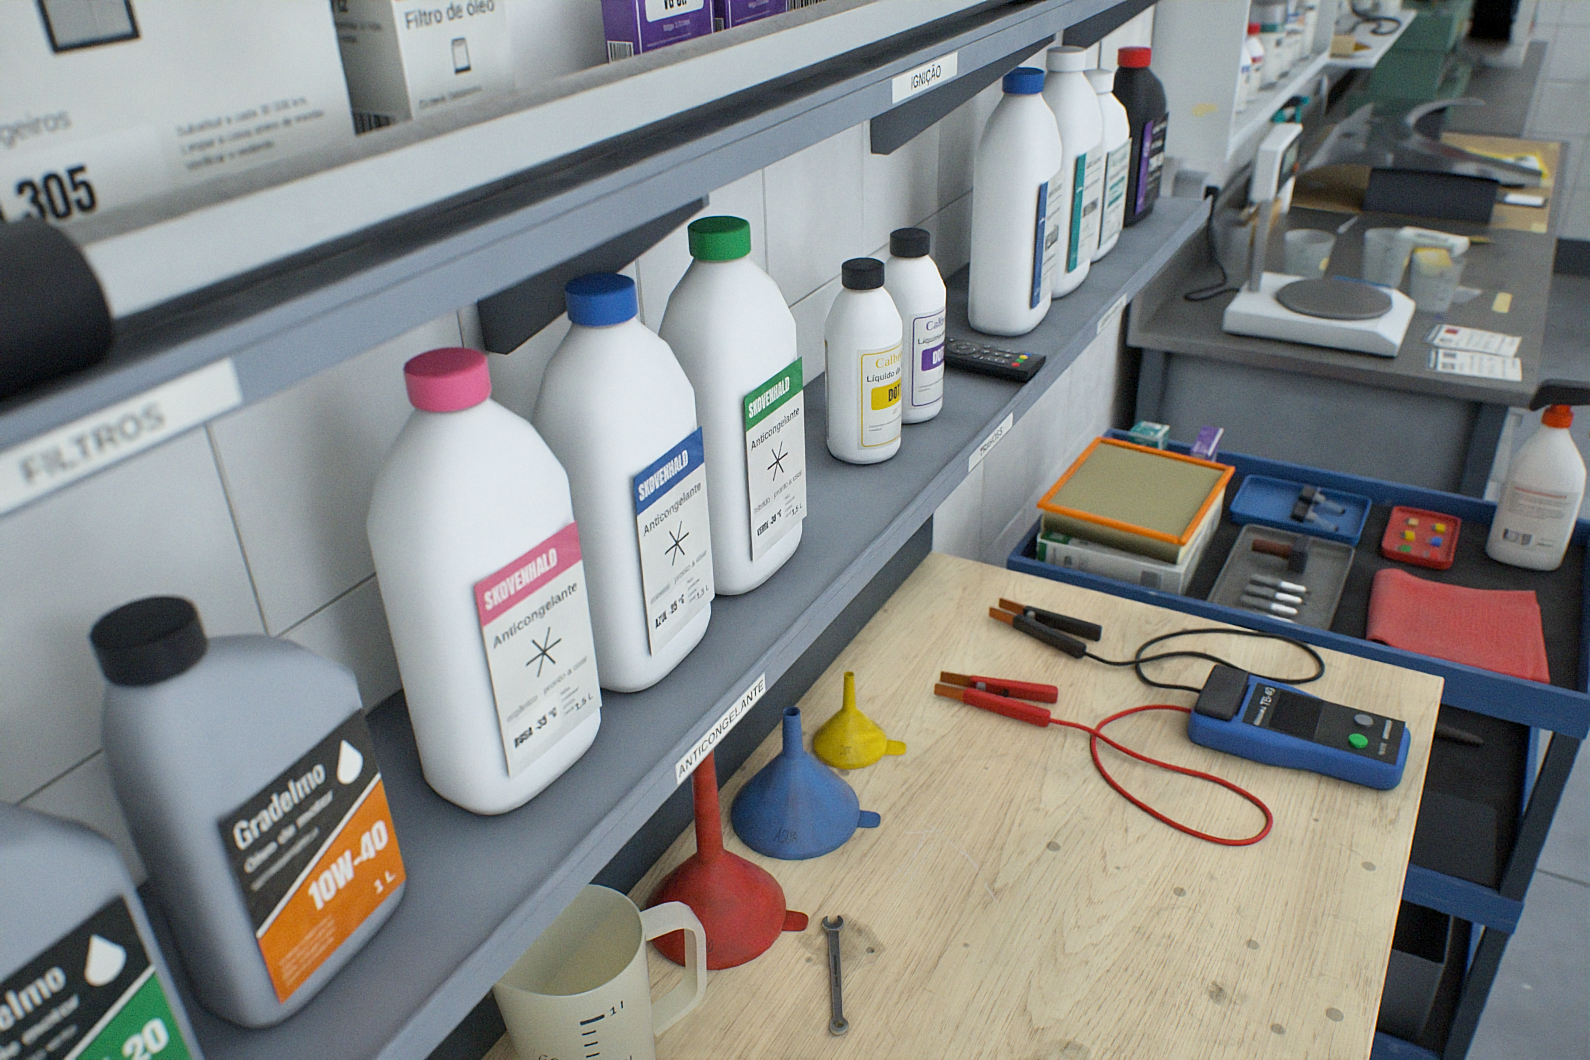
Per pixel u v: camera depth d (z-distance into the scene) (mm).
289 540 760
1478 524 1839
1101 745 1349
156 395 421
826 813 1226
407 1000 643
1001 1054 1022
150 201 447
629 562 800
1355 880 1173
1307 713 1326
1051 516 1724
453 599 672
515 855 730
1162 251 1636
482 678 702
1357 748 1277
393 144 526
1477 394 2126
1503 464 2344
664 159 641
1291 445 2376
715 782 1075
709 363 857
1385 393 2248
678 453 813
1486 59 4406
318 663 606
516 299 833
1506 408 2123
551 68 867
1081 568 1717
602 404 754
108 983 528
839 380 1102
